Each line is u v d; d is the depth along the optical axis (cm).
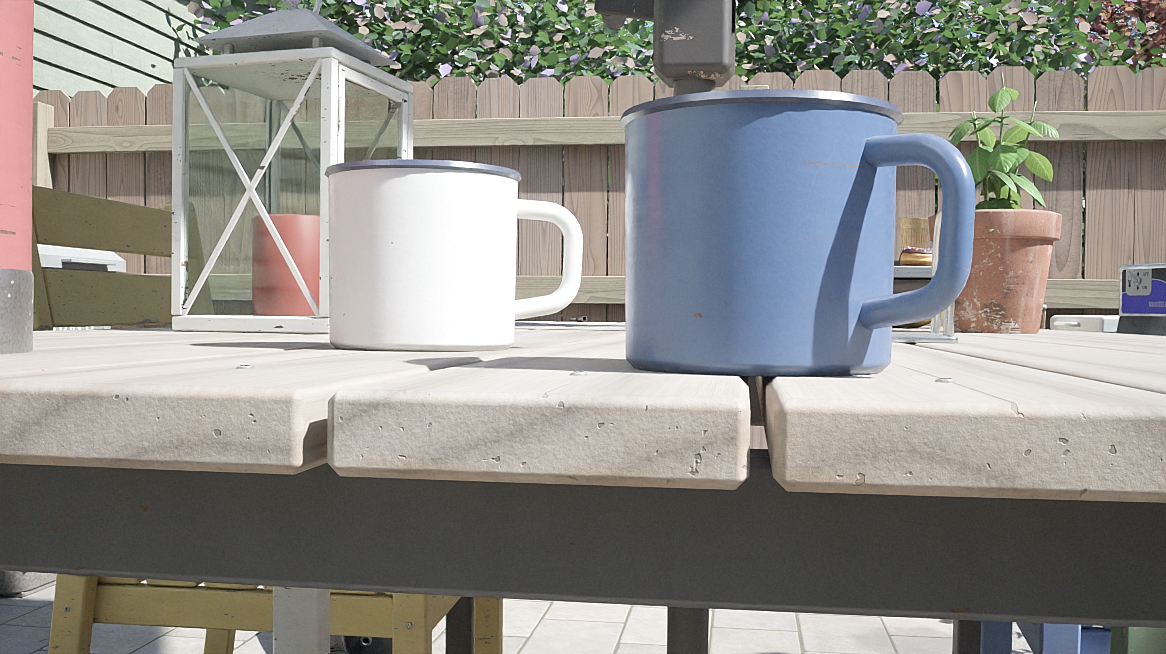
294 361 36.5
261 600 123.3
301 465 24.6
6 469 31.8
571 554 29.3
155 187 371.7
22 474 31.7
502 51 466.6
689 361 31.3
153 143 367.3
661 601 29.1
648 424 23.2
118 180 373.7
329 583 30.4
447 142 352.4
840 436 22.6
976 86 332.0
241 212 76.2
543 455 23.5
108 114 373.9
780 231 30.4
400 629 118.6
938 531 27.9
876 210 31.6
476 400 23.8
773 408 23.8
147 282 148.7
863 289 31.3
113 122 373.6
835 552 28.3
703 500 28.8
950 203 29.1
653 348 32.3
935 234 79.7
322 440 25.5
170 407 24.7
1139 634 76.5
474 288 46.4
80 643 123.2
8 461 25.6
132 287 144.4
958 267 29.0
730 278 30.6
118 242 143.0
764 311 30.5
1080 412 22.0
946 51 382.2
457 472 23.9
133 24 442.9
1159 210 324.8
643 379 28.9
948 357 45.6
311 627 84.3
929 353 50.1
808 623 256.0
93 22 413.5
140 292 146.3
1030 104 329.7
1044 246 105.6
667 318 31.8
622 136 344.1
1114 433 21.8
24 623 247.1
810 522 28.4
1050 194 329.4
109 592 125.3
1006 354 49.8
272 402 24.4
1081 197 328.1
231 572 30.8
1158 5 825.5
